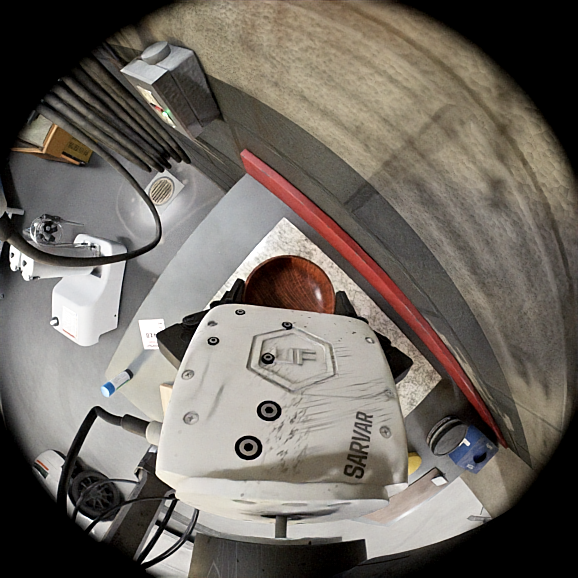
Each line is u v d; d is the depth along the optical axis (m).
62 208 1.161
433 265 0.189
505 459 0.401
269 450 0.054
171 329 0.129
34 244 0.618
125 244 1.224
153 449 0.262
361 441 0.059
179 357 0.109
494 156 0.057
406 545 1.886
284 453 0.054
